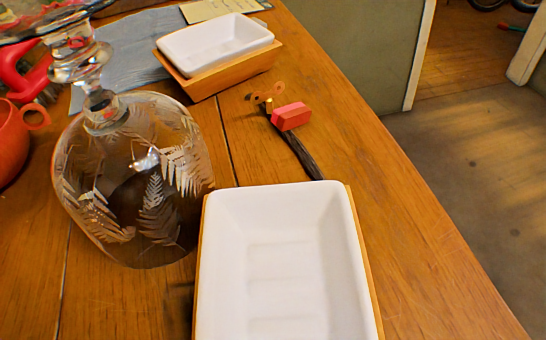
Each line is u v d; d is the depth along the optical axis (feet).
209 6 1.755
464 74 6.358
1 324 0.616
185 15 1.674
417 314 0.599
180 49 1.191
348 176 0.867
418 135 5.144
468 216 4.009
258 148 0.962
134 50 1.487
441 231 0.726
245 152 0.954
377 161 0.896
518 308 3.092
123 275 0.700
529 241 3.635
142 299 0.659
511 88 5.959
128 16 1.835
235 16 1.262
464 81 6.176
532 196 4.107
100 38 1.663
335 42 4.277
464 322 0.573
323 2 3.812
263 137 0.993
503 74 6.333
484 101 5.689
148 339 0.596
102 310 0.640
